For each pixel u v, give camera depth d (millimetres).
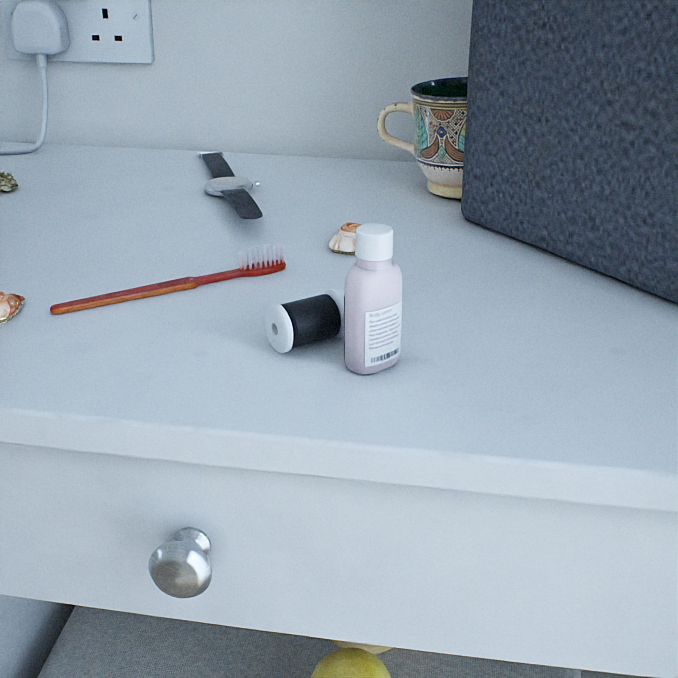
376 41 879
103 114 953
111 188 829
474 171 725
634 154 606
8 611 743
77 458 528
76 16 905
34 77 948
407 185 839
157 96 936
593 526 491
